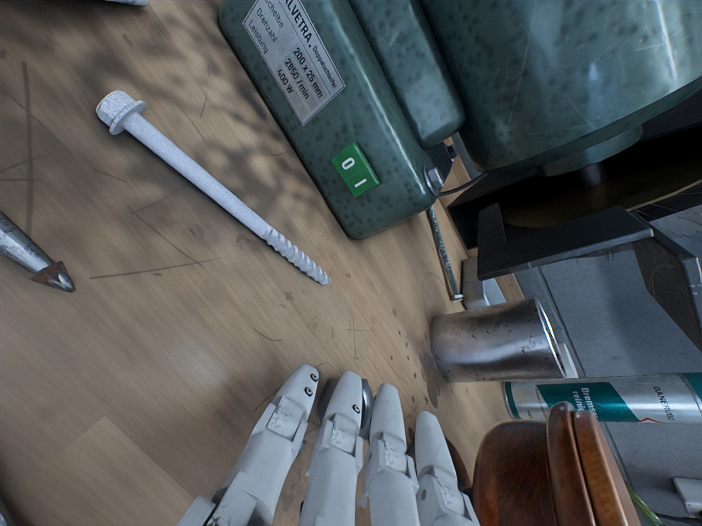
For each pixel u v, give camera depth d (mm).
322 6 148
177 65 145
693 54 121
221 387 110
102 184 101
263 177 168
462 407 287
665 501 671
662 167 169
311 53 160
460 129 186
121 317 93
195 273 117
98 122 107
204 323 113
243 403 115
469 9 143
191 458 96
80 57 109
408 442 195
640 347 521
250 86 185
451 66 170
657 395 317
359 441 89
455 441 251
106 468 79
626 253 458
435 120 181
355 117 168
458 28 153
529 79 143
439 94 173
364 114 165
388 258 264
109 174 104
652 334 502
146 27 137
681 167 158
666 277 103
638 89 127
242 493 55
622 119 134
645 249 113
